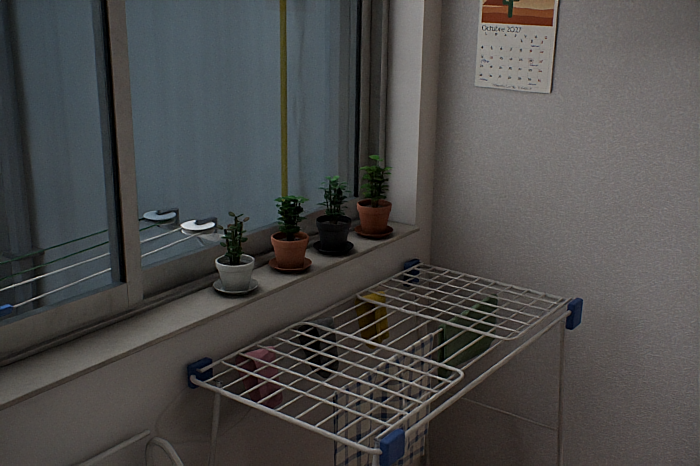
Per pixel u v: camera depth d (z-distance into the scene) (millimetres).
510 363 2761
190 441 2074
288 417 1811
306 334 2181
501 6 2487
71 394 1757
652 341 2463
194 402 2059
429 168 2734
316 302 2381
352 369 2596
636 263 2436
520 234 2630
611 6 2310
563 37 2407
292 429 2405
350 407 1970
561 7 2390
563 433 2706
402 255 2704
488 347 2520
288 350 2320
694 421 2446
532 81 2485
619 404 2570
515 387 2771
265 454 2327
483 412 2868
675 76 2255
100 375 1809
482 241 2715
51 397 1718
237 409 2194
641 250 2419
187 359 2011
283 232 2345
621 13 2299
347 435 1979
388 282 2667
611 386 2571
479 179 2669
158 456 1996
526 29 2459
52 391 1717
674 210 2338
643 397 2519
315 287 2364
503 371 2783
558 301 2455
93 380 1796
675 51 2241
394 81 2650
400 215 2755
